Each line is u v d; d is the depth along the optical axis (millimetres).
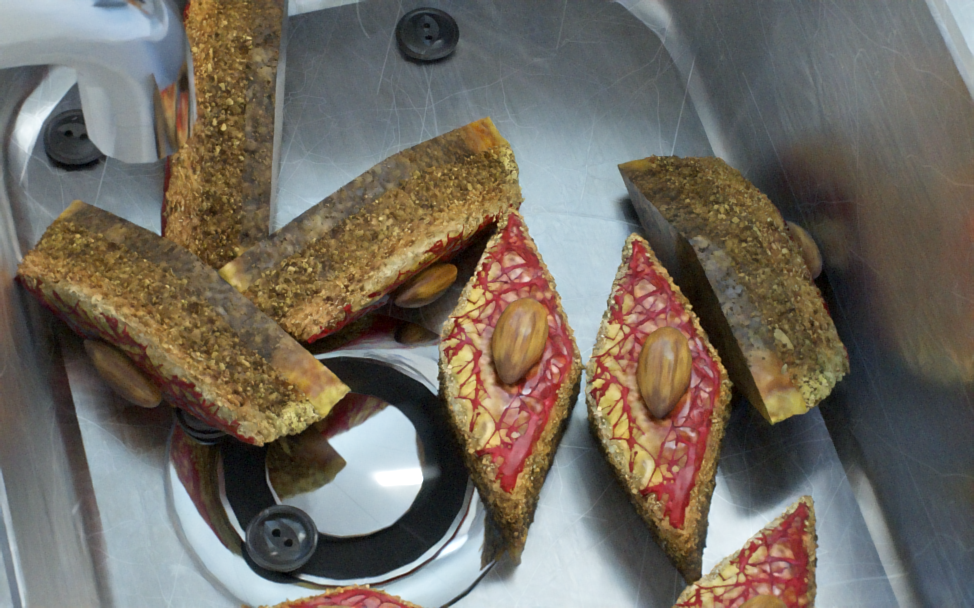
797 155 618
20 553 457
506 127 657
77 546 577
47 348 611
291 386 580
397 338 619
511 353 581
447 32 668
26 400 552
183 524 588
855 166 586
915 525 587
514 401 580
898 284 574
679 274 617
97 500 592
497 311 594
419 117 657
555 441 595
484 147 634
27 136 645
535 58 669
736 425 613
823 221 609
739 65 645
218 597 580
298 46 667
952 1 532
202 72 617
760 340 587
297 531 585
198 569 583
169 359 578
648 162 640
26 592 450
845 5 576
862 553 596
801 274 598
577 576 588
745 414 614
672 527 567
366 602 552
